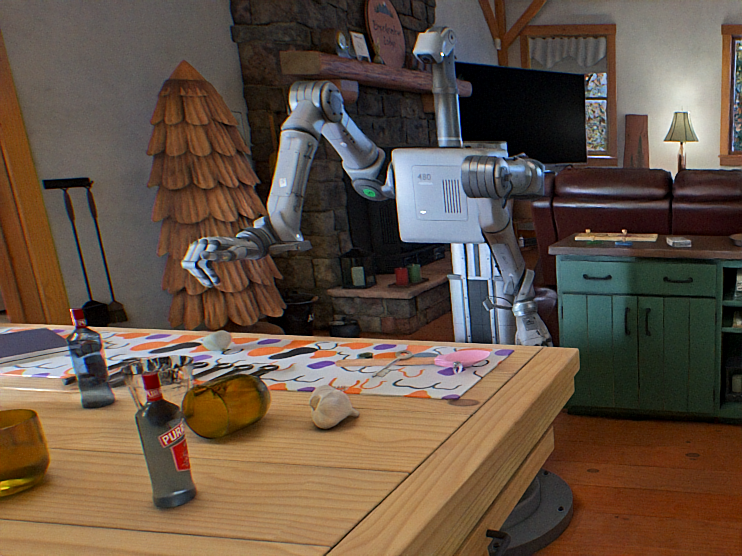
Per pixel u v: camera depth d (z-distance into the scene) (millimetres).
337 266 4056
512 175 1472
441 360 1187
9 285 2729
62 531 702
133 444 901
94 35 2924
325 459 862
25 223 2662
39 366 1194
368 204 4347
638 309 2622
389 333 4047
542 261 3266
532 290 1699
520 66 7418
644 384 2704
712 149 7404
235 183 3072
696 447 2588
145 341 1342
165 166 2955
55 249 2798
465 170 1402
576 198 3074
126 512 738
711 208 2994
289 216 1377
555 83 6813
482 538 898
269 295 3296
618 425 2782
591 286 2619
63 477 813
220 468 837
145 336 1376
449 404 1043
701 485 2304
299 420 980
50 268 2763
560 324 2699
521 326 1671
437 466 846
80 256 2862
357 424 968
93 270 2962
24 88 2656
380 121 4468
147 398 724
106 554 664
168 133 2933
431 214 1722
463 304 1983
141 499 765
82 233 2907
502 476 973
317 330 4120
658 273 2572
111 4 2994
